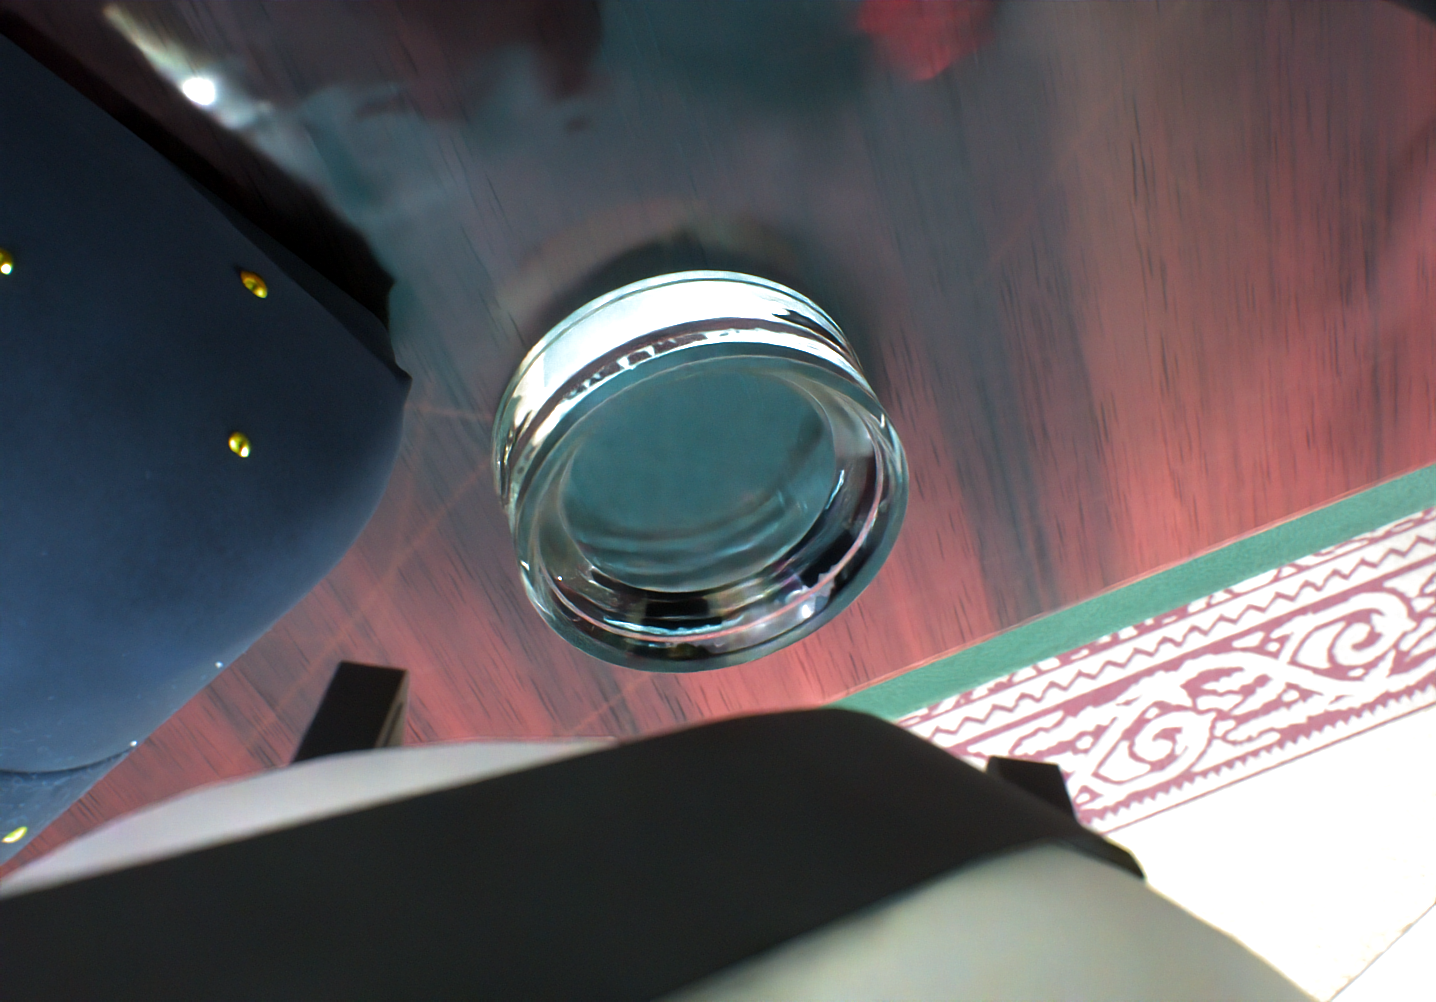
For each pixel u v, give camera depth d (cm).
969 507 18.0
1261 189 16.2
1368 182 16.5
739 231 15.1
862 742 6.7
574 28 13.5
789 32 14.0
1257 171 16.1
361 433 12.9
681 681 18.5
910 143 14.9
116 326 11.2
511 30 13.3
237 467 11.6
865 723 7.1
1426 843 139.3
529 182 14.2
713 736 6.3
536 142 14.0
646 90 14.0
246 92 13.1
